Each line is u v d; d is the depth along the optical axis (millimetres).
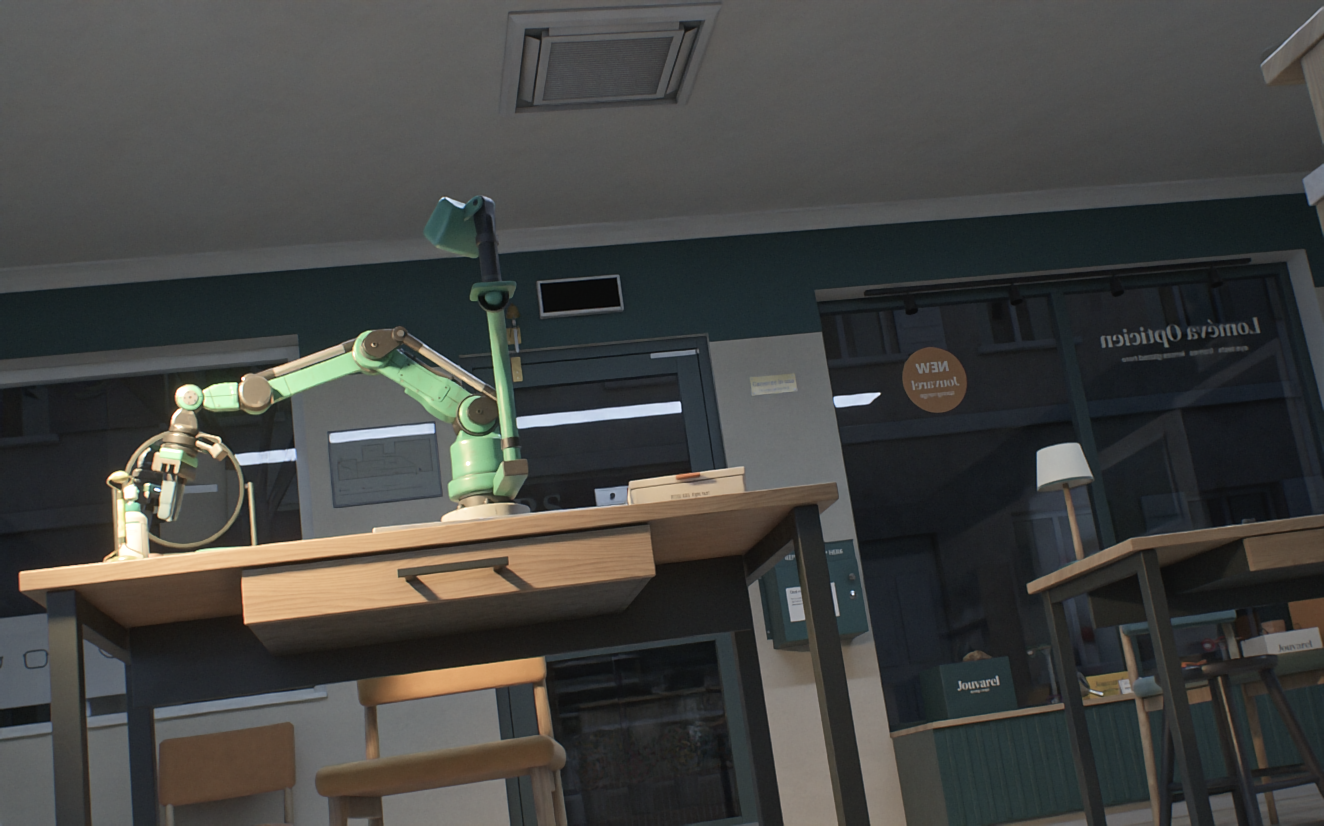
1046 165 6557
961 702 5990
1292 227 7098
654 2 4752
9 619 5856
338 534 5995
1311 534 3634
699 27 4923
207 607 2452
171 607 2404
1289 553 3611
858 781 2255
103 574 2135
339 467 6062
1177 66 5772
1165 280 7089
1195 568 3848
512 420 2360
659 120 5573
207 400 2393
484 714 5907
